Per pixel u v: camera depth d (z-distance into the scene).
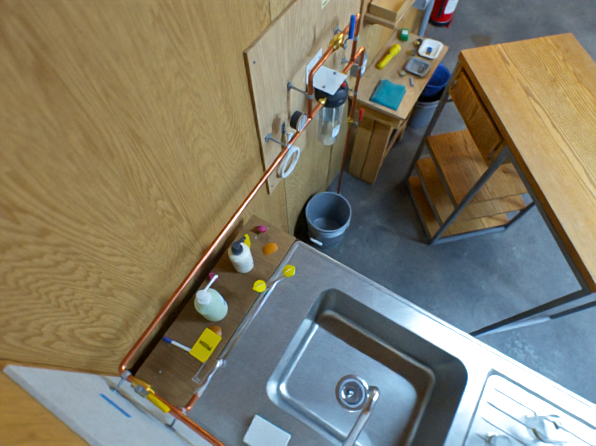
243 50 0.853
